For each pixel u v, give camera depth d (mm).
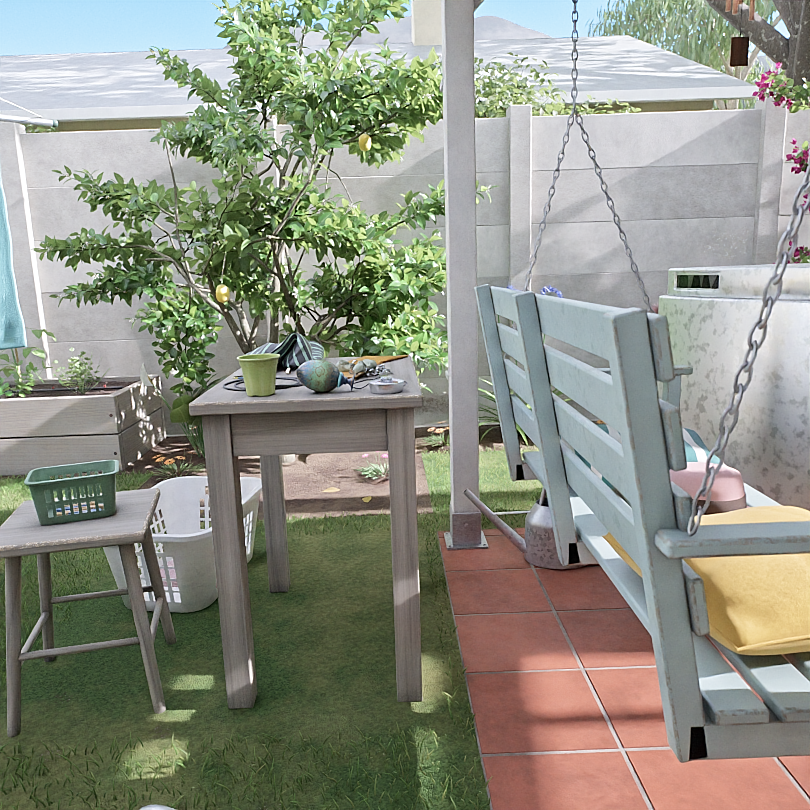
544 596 2145
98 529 1576
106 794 1388
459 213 2316
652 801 1320
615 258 4313
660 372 771
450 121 2259
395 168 4191
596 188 4229
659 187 4233
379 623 2018
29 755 1509
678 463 790
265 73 3213
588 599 2117
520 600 2125
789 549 780
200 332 3674
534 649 1853
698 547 778
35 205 4200
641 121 4157
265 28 3618
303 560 2476
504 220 4258
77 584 2345
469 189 2302
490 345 1955
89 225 4228
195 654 1888
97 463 1733
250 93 3744
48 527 1600
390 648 1884
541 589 2192
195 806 1313
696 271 2258
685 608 836
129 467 3763
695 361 2256
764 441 2047
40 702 1697
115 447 3658
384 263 3204
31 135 4124
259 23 3601
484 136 4163
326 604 2144
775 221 4240
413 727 1557
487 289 1925
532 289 4342
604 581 2232
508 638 1912
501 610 2068
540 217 4258
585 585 2209
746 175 4227
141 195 3560
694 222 4278
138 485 3392
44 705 1685
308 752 1488
